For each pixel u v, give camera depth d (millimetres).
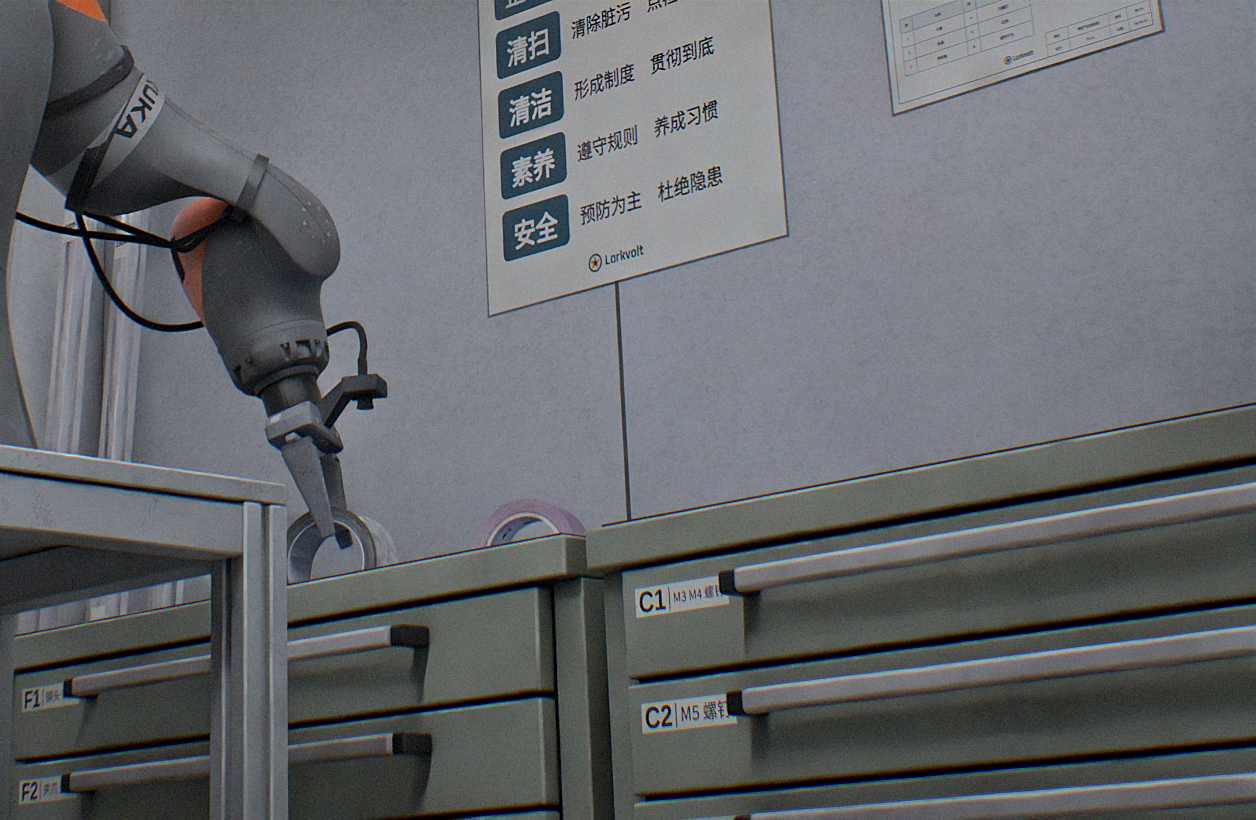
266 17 3262
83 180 2388
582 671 1862
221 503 1817
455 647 1938
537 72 2881
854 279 2496
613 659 1844
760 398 2545
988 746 1590
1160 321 2245
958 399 2377
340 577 2044
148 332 3287
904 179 2480
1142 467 1556
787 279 2556
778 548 1741
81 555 1961
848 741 1665
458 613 1944
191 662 2104
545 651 1882
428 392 2889
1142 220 2281
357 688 2003
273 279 2429
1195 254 2236
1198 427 1535
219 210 2465
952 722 1612
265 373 2416
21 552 2017
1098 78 2349
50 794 2248
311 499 2362
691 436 2598
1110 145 2323
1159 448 1551
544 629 1887
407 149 3010
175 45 3389
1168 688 1512
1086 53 2364
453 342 2879
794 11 2631
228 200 2406
